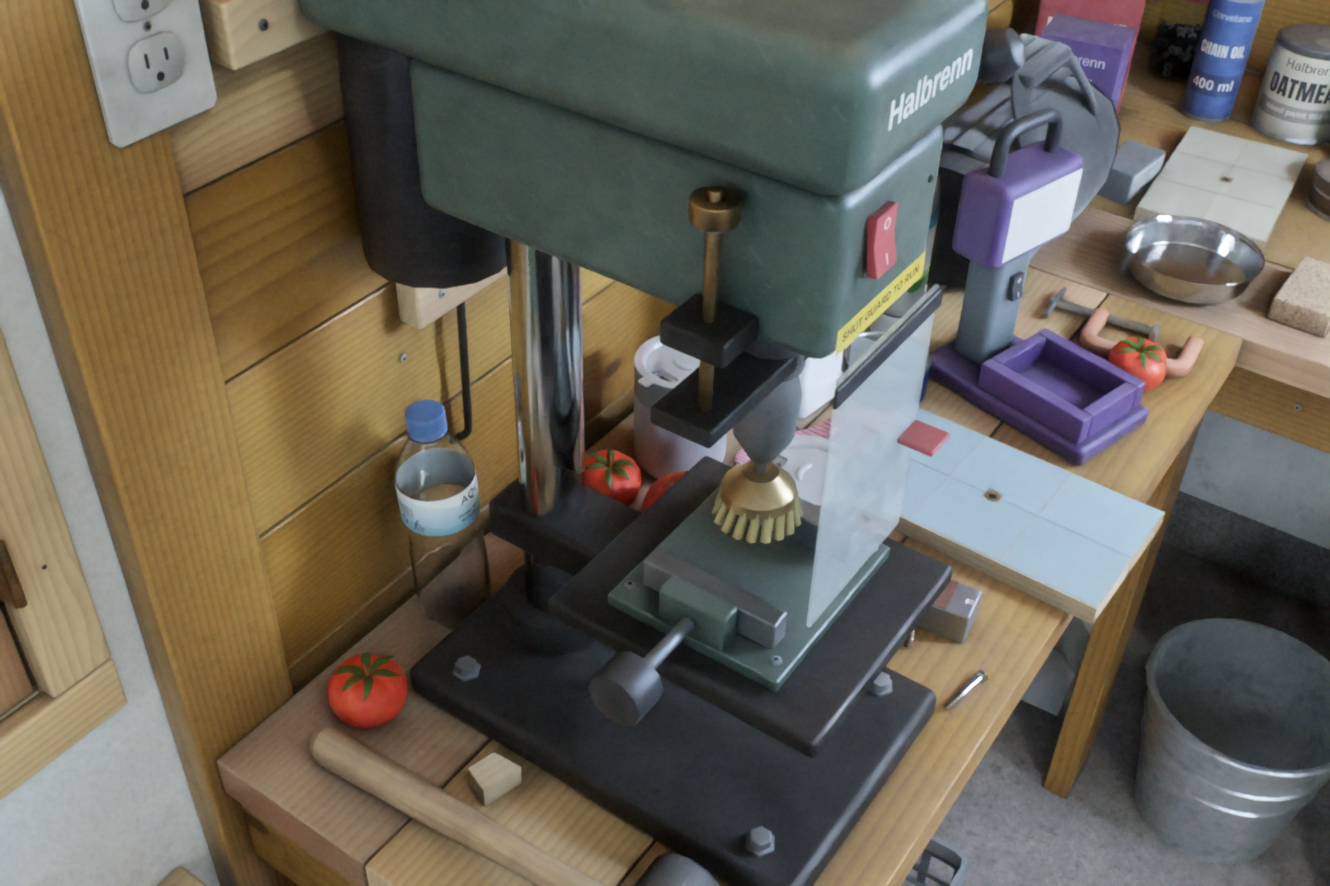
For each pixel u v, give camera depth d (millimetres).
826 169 621
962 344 1369
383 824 954
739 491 850
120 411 801
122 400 799
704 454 1221
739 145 641
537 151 742
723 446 1242
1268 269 1564
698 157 682
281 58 817
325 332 941
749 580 901
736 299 712
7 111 672
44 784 905
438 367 1064
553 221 762
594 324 1233
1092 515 1196
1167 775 1941
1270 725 2063
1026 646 1098
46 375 785
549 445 938
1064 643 2218
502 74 709
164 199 770
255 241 855
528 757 989
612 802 952
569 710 1001
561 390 912
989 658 1087
